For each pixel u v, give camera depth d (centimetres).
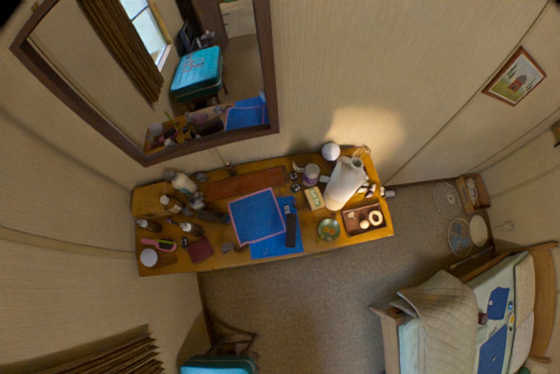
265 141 80.2
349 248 167.8
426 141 95.2
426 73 45.7
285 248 83.6
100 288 56.0
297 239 84.4
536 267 89.7
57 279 34.7
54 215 37.5
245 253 83.7
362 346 148.3
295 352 148.6
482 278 111.4
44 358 16.3
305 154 93.5
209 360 93.9
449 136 89.2
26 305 17.8
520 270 91.7
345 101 62.0
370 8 25.7
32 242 25.8
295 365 145.7
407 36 32.4
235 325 154.1
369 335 150.4
